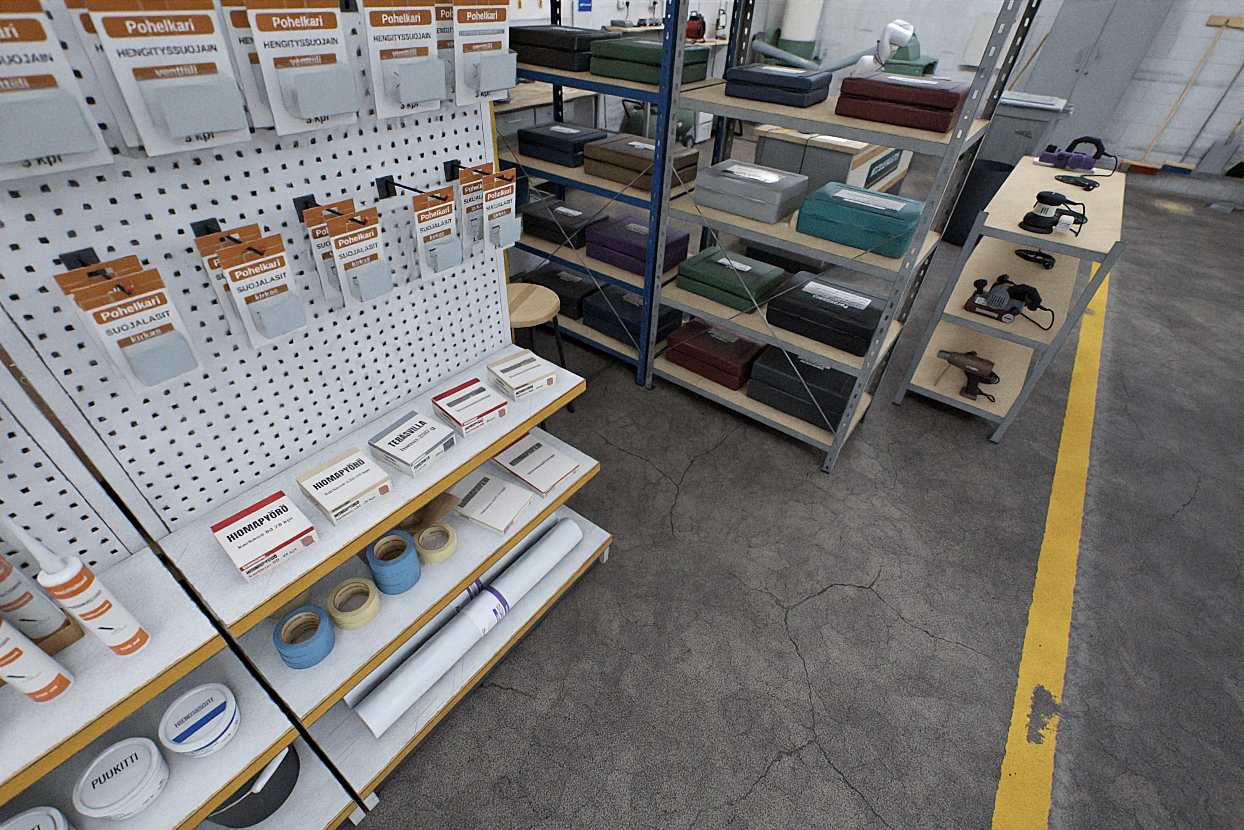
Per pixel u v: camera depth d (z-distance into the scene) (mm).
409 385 1477
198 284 988
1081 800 1502
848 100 1807
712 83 2270
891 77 1829
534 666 1724
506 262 2652
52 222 807
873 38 7187
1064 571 2092
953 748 1591
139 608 999
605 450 2505
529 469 1691
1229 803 1512
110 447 983
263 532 1079
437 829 1392
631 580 1980
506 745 1547
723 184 2189
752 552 2099
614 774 1503
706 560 2061
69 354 884
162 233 916
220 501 1187
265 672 1214
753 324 2347
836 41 7445
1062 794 1512
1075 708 1694
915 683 1733
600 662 1743
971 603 1966
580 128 2759
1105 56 5725
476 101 1134
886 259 1935
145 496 1062
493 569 1730
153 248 915
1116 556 2158
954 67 6841
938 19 6713
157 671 914
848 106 1815
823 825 1433
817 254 1998
